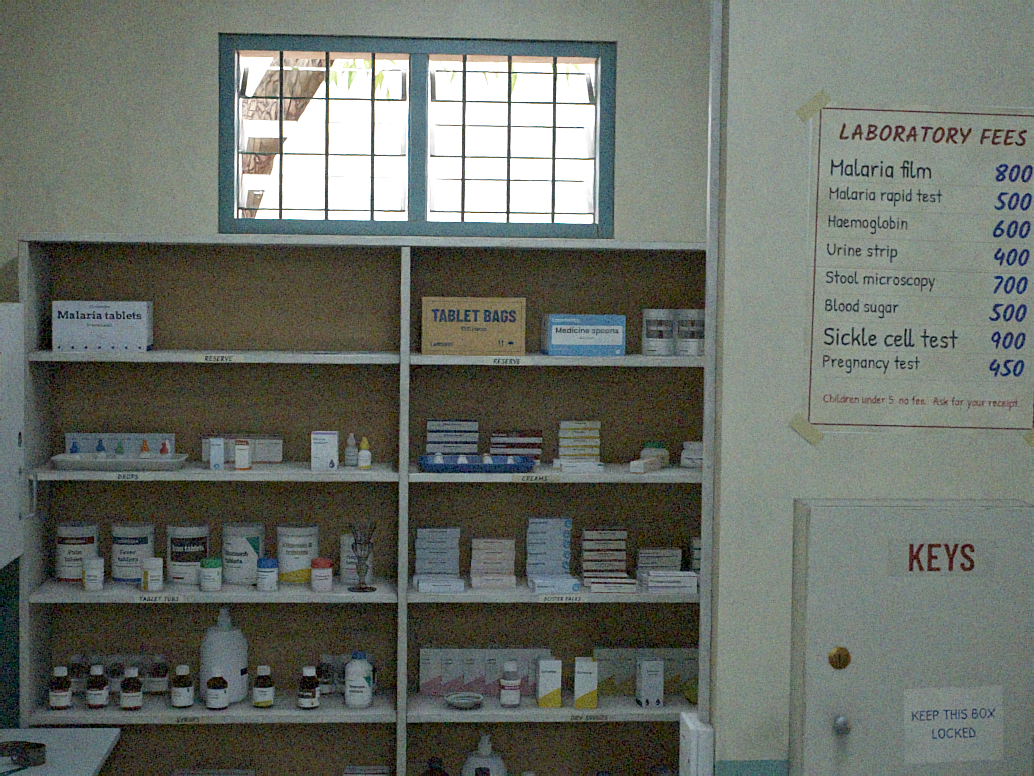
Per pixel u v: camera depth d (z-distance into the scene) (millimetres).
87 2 4263
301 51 4327
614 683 4361
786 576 2113
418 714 4136
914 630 2043
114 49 4273
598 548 4338
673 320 4283
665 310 4262
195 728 4370
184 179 4302
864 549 2034
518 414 4383
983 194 2102
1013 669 2054
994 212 2104
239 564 4227
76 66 4269
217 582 4129
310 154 4364
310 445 4351
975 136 2098
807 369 2099
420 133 4358
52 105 4271
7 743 3885
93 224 4293
